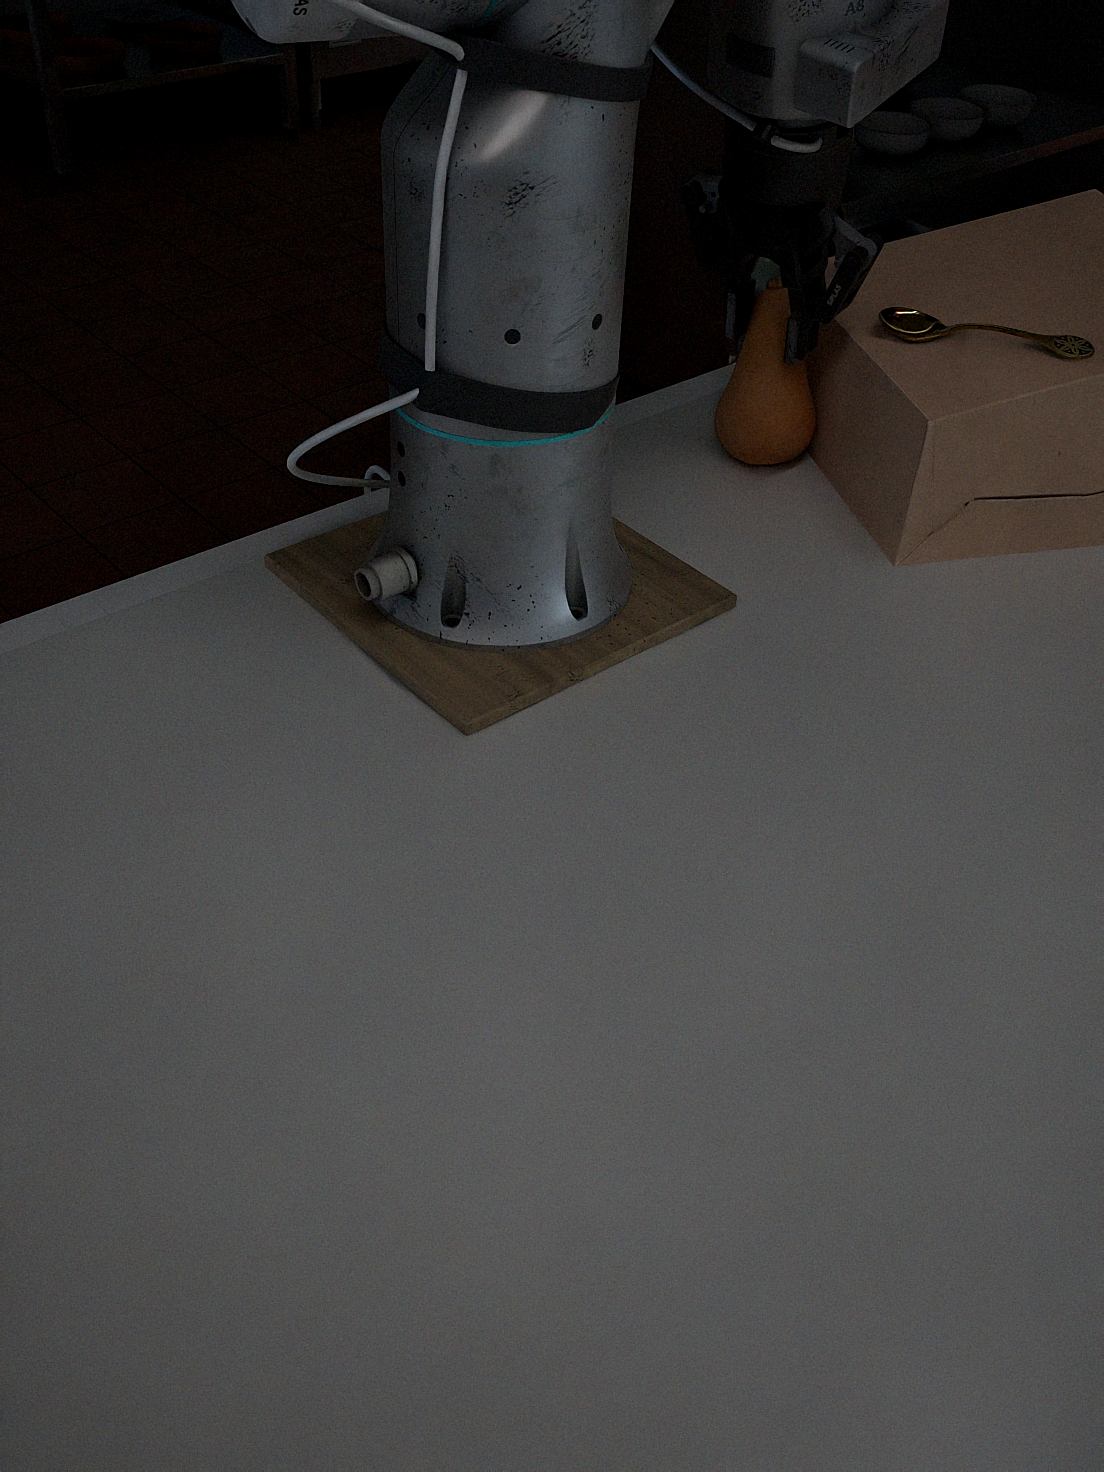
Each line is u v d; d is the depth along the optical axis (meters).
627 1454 0.468
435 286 0.676
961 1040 0.606
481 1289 0.510
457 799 0.711
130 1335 0.492
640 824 0.703
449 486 0.751
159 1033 0.592
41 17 3.574
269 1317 0.499
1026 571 0.898
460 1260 0.519
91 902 0.648
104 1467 0.458
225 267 3.445
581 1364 0.490
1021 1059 0.600
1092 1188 0.553
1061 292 0.915
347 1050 0.589
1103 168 3.079
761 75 0.762
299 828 0.691
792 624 0.842
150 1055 0.583
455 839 0.689
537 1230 0.529
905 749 0.756
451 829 0.694
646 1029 0.604
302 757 0.731
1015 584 0.885
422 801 0.709
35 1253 0.514
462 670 0.777
